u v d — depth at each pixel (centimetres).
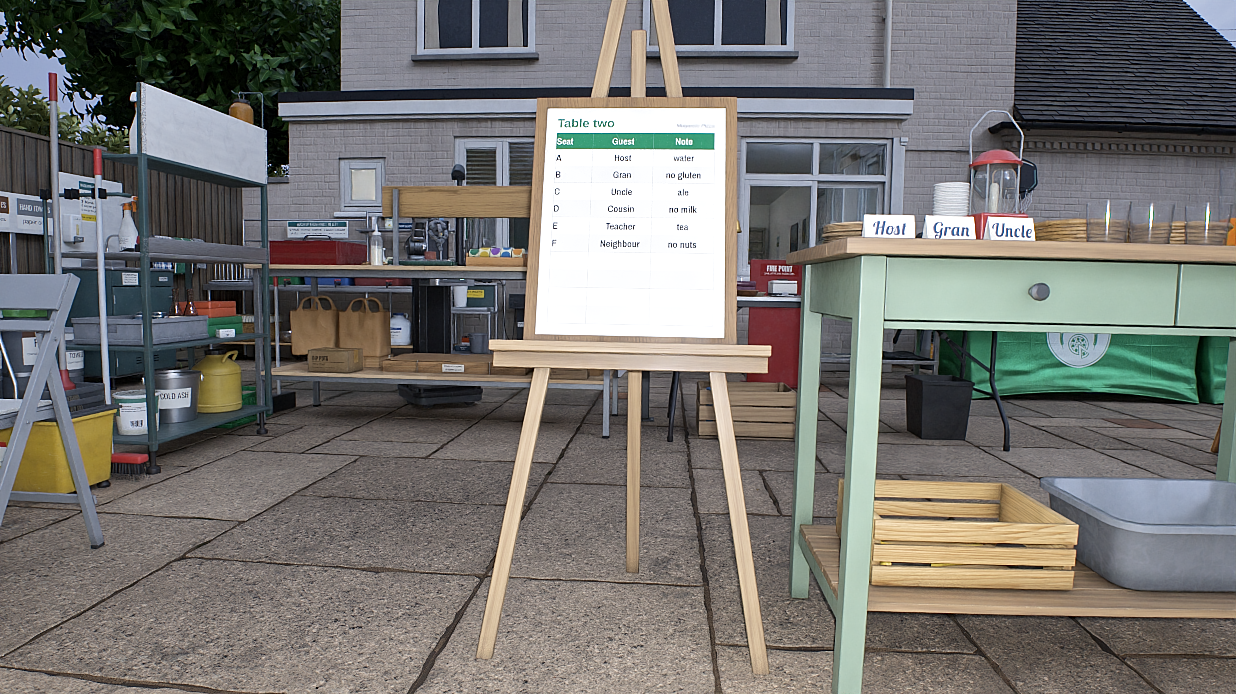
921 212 756.4
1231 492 155.0
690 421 405.0
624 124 151.8
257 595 168.9
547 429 375.6
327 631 152.4
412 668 138.6
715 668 141.6
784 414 355.0
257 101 865.2
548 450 327.8
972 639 153.4
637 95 160.9
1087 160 737.9
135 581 174.7
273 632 151.1
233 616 157.7
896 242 113.9
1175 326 120.6
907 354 563.0
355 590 173.7
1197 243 138.9
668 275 145.6
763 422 368.4
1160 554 129.0
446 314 463.1
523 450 147.0
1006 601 128.0
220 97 823.5
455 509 239.0
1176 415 442.8
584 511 239.8
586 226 148.6
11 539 198.4
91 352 474.4
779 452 330.7
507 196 352.7
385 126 675.8
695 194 148.1
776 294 371.8
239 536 208.0
